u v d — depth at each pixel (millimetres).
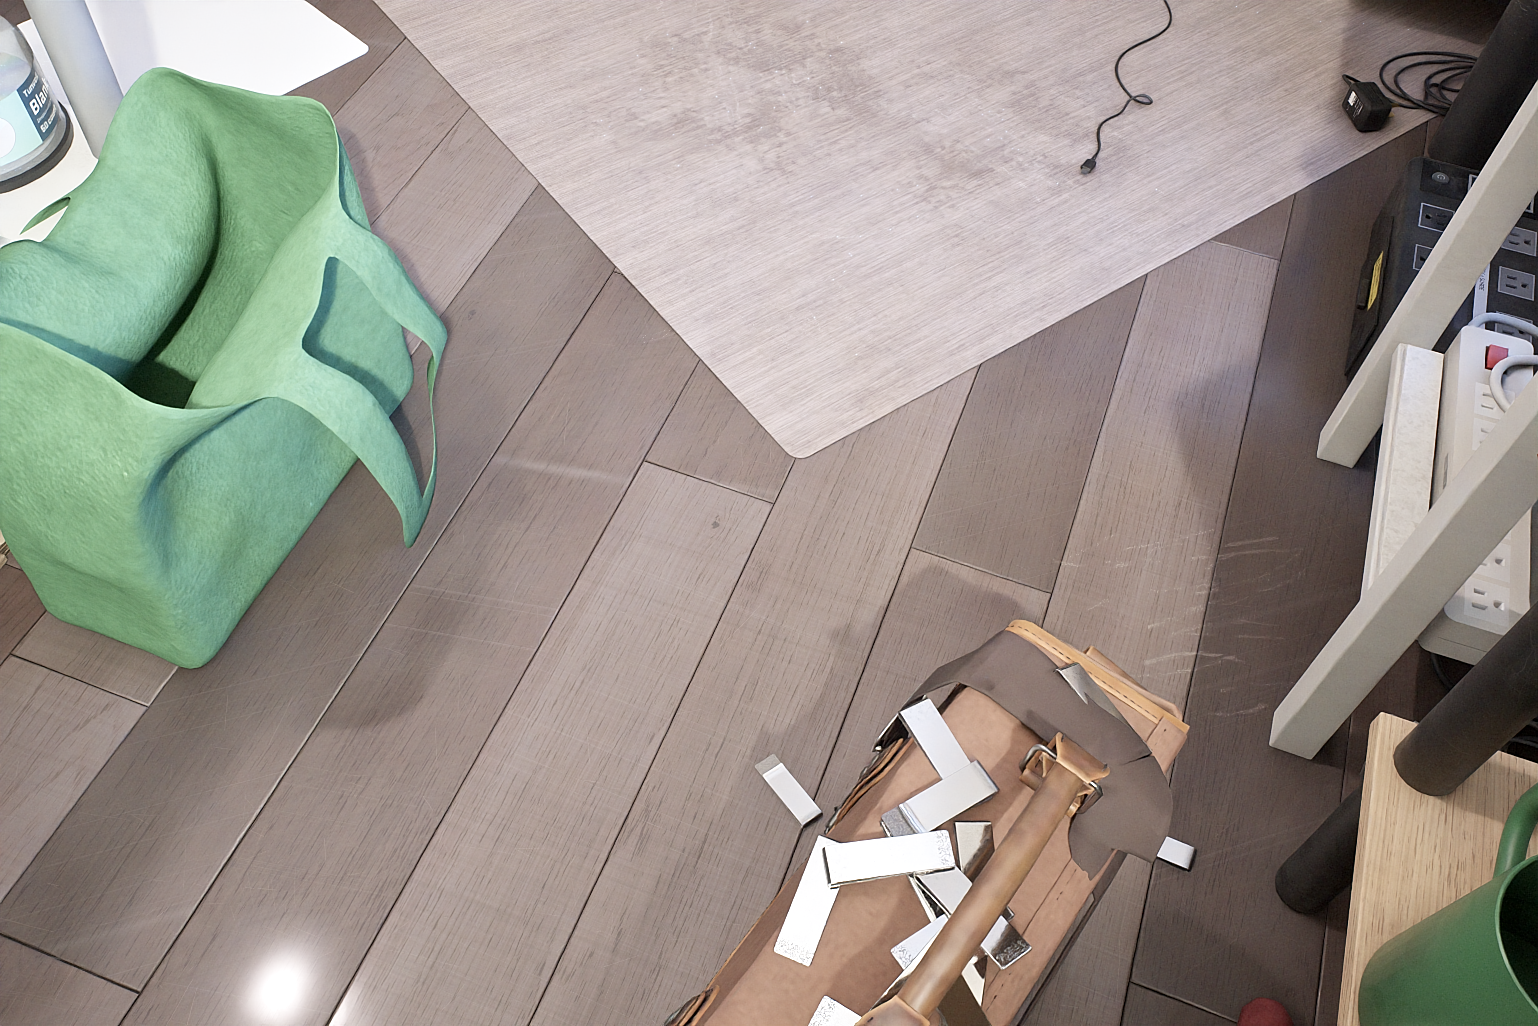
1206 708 1089
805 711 1070
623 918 964
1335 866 922
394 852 986
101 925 945
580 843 996
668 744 1047
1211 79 1592
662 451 1221
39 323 918
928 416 1261
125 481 863
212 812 997
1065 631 1127
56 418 870
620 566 1145
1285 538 1196
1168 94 1571
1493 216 1010
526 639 1098
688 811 1015
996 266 1384
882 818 668
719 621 1117
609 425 1237
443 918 958
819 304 1339
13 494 922
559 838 998
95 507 895
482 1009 922
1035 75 1581
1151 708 735
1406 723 849
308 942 944
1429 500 1019
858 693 1082
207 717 1043
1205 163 1499
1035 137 1512
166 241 1013
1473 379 1045
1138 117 1542
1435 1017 668
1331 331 1354
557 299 1330
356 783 1016
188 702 1050
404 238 1371
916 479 1216
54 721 1035
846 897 655
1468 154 1444
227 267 1177
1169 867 1007
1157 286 1381
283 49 1541
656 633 1107
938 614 1131
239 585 1070
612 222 1397
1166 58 1613
